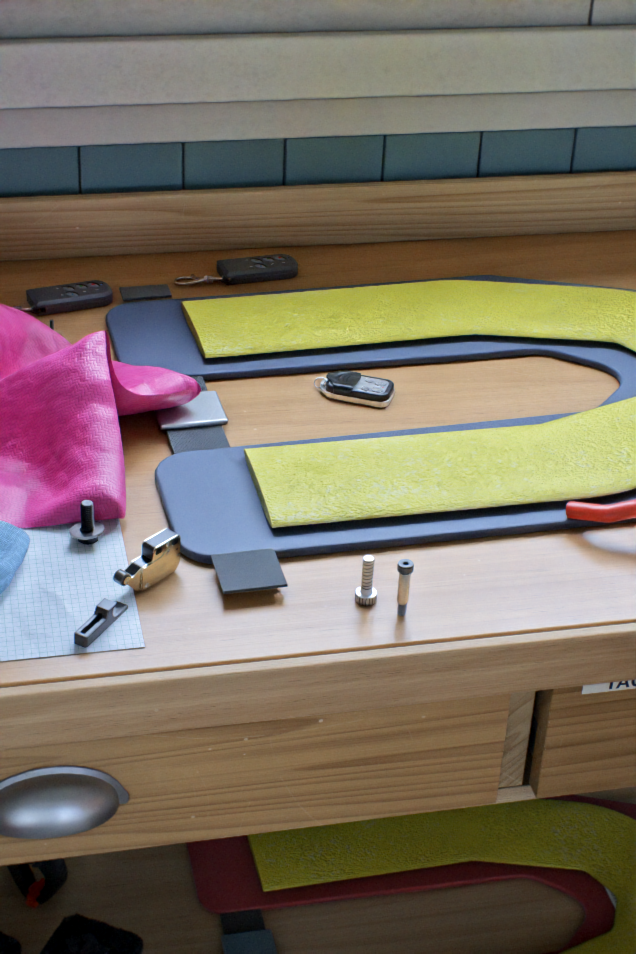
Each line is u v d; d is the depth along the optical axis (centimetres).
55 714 101.9
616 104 162.5
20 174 153.2
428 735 113.1
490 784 117.0
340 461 121.9
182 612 108.4
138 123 152.9
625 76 159.1
